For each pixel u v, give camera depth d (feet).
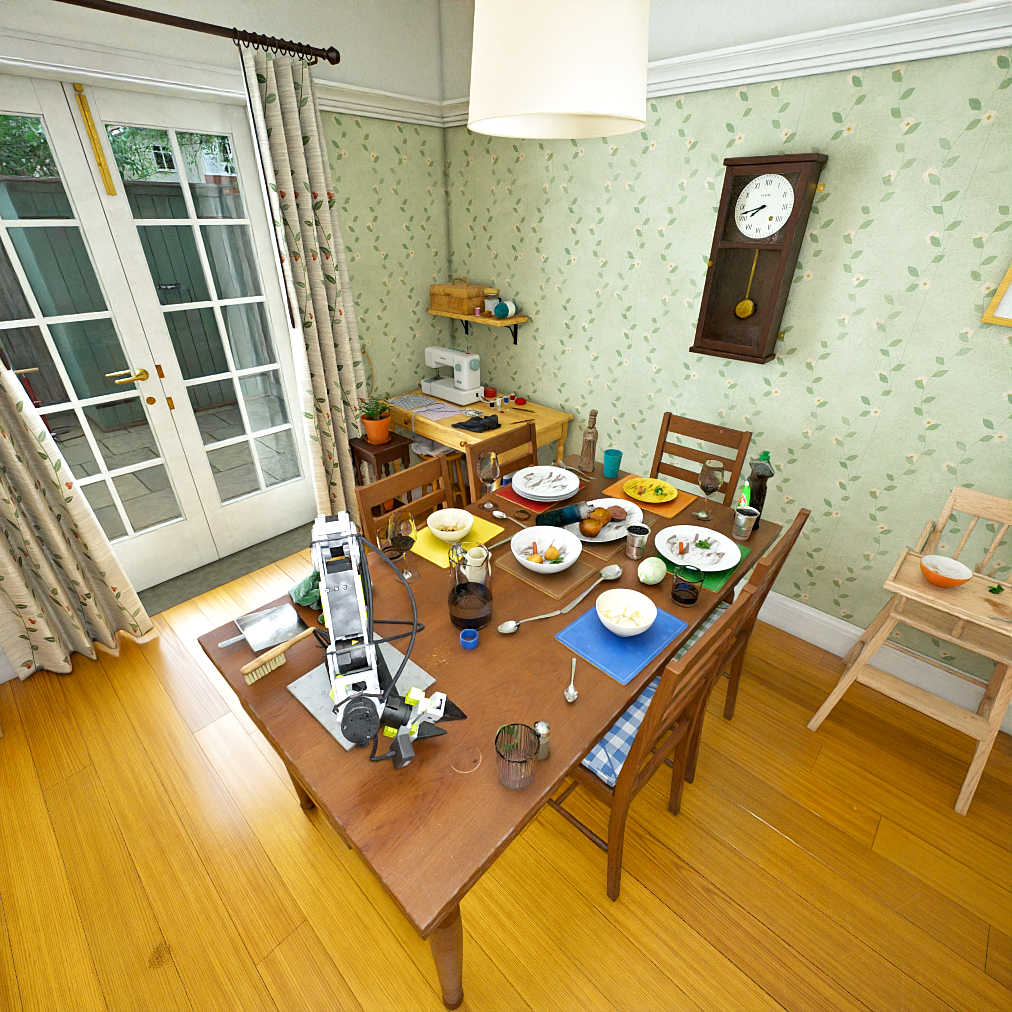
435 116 8.609
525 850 5.148
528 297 8.960
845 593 7.108
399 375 9.990
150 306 7.350
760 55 5.518
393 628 4.370
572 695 3.760
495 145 8.313
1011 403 5.284
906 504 6.235
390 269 9.067
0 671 6.880
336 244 7.986
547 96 2.776
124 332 7.236
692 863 5.051
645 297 7.525
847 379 6.183
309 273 7.779
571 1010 4.115
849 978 4.295
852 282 5.814
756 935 4.548
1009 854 5.134
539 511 6.058
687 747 5.018
